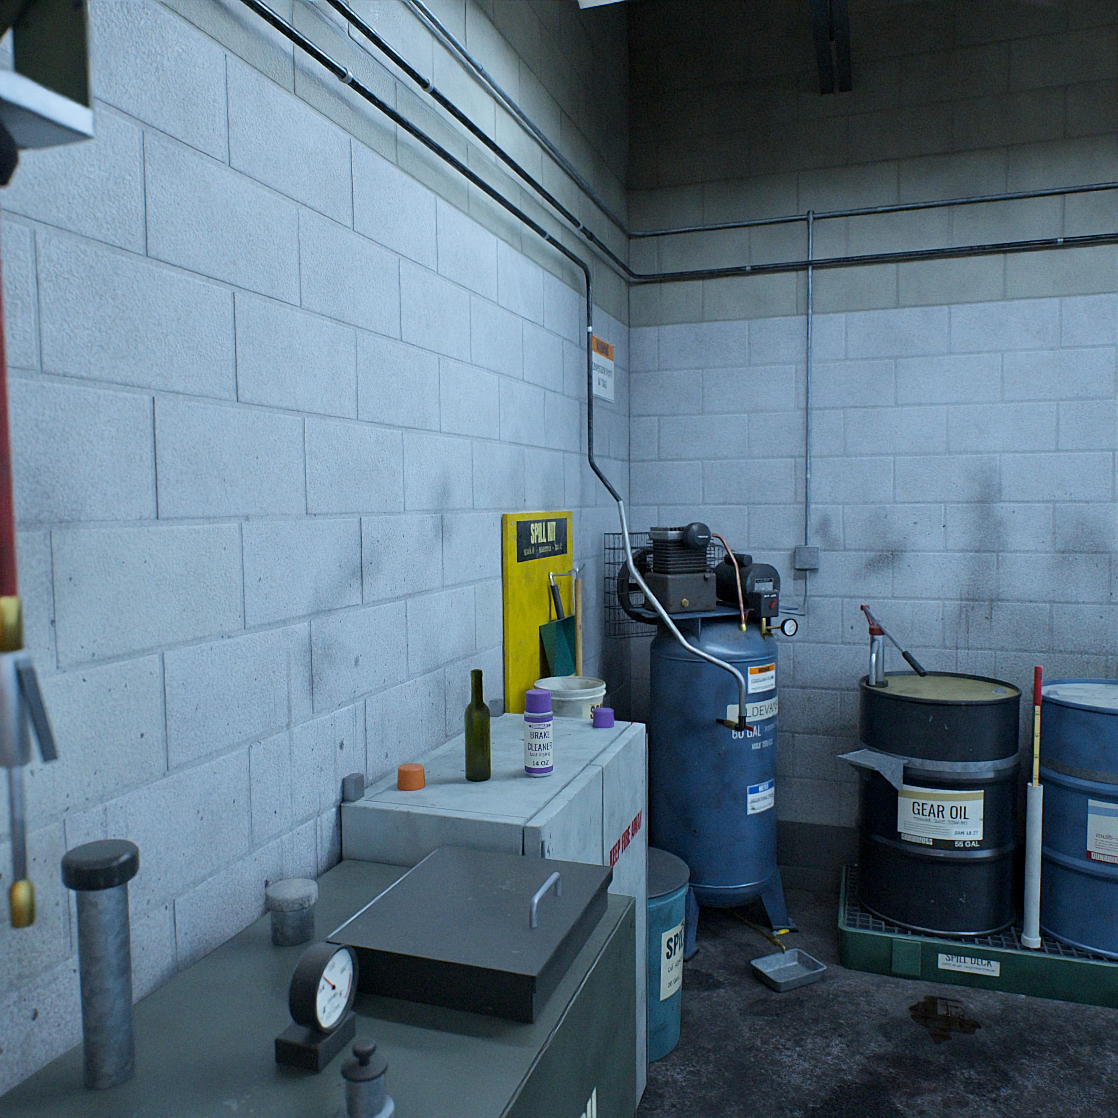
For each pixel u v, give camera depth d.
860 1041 2.985
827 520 3.995
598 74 3.705
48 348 1.260
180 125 1.491
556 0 3.214
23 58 0.757
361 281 2.022
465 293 2.537
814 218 3.928
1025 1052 2.918
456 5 2.457
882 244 3.846
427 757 2.305
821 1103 2.681
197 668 1.546
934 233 3.780
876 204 3.842
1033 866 3.252
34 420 1.240
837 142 3.874
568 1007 1.346
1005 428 3.746
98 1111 1.125
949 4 3.703
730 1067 2.855
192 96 1.516
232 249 1.615
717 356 4.097
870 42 3.807
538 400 3.098
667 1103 2.688
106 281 1.353
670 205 4.116
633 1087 1.723
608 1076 1.554
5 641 0.698
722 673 3.474
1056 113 3.610
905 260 3.823
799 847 4.132
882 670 3.609
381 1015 1.330
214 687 1.587
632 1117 1.719
